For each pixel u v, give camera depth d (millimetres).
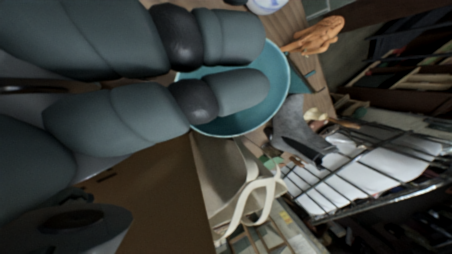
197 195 97
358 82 1556
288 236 1551
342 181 760
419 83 1158
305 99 394
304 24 226
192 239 68
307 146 273
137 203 73
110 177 80
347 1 628
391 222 2578
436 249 1920
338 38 1121
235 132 202
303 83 222
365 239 2702
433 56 1082
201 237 71
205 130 175
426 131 1198
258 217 1918
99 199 66
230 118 242
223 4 164
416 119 1278
